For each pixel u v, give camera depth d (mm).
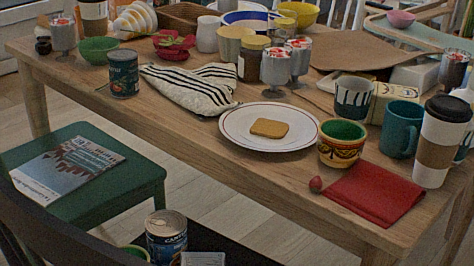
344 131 974
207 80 1162
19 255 773
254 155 966
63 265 611
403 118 925
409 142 951
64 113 2571
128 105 1116
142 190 1353
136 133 1202
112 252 552
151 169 1411
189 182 2115
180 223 1061
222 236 1190
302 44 1191
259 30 1376
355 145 901
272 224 1910
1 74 2914
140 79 1234
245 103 1103
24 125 2449
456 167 959
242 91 1200
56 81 1373
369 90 1010
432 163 863
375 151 997
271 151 943
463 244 1841
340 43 1506
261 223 1913
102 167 1397
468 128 938
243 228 1884
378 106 1058
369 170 903
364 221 812
